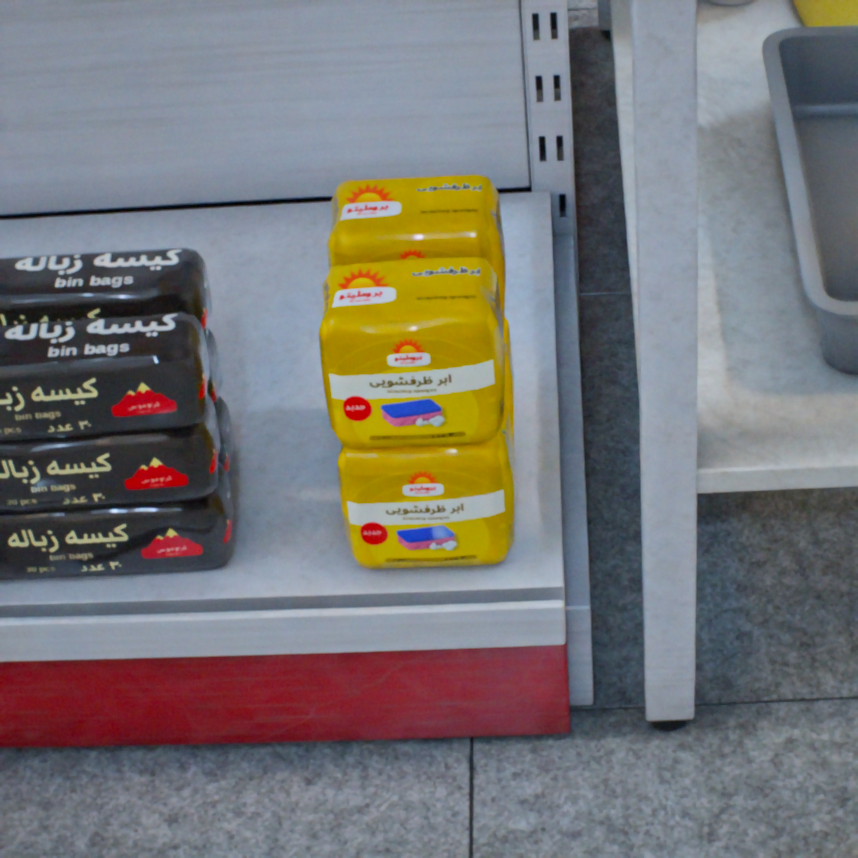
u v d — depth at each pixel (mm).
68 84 1545
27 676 1375
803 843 1331
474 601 1320
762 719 1406
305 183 1599
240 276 1547
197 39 1520
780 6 1610
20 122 1566
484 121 1561
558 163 1581
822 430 1274
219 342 1496
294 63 1532
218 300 1530
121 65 1534
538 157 1578
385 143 1575
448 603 1321
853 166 1453
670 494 1266
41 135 1573
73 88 1547
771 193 1443
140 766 1412
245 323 1509
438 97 1549
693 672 1365
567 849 1342
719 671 1438
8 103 1555
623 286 1735
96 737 1412
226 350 1490
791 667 1436
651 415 1228
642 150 1113
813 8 1583
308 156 1583
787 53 1476
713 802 1360
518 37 1515
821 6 1580
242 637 1321
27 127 1569
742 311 1357
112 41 1521
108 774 1409
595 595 1496
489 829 1357
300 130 1569
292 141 1575
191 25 1512
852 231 1402
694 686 1375
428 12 1503
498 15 1504
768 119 1505
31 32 1516
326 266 1549
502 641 1319
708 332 1345
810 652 1444
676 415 1227
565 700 1380
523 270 1530
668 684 1372
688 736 1400
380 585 1321
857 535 1519
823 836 1334
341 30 1514
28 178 1598
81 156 1585
